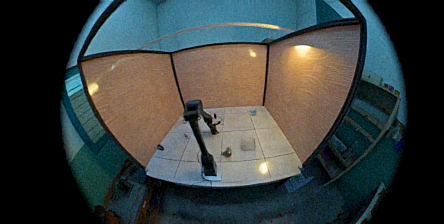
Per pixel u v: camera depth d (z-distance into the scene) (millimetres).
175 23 1174
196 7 1052
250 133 1008
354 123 596
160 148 789
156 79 832
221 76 1303
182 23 1205
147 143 669
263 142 878
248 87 1419
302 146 628
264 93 1454
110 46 369
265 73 1298
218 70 1251
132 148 483
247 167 658
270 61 1116
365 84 407
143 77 636
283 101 932
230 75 1302
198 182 547
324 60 354
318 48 368
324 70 374
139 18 613
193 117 403
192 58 1120
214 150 821
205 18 1218
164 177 541
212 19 1246
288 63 736
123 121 432
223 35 1451
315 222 404
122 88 416
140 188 489
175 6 947
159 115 899
